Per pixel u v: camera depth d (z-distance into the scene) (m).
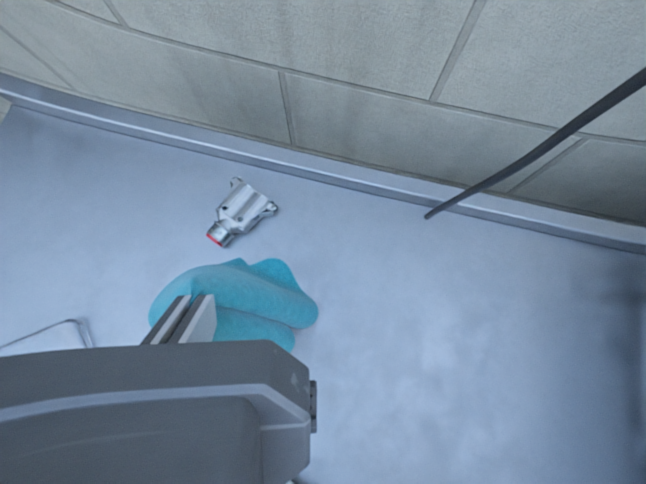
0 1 0.524
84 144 0.393
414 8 0.350
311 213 0.383
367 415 0.338
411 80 0.441
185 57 0.504
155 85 0.591
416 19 0.361
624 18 0.331
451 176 0.646
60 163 0.387
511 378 0.350
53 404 0.111
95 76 0.614
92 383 0.116
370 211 0.386
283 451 0.128
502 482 0.330
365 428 0.336
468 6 0.337
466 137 0.526
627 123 0.438
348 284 0.366
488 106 0.455
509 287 0.371
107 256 0.365
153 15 0.445
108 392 0.113
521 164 0.239
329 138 0.616
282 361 0.133
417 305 0.363
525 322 0.363
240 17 0.412
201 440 0.101
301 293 0.352
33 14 0.521
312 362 0.347
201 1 0.405
